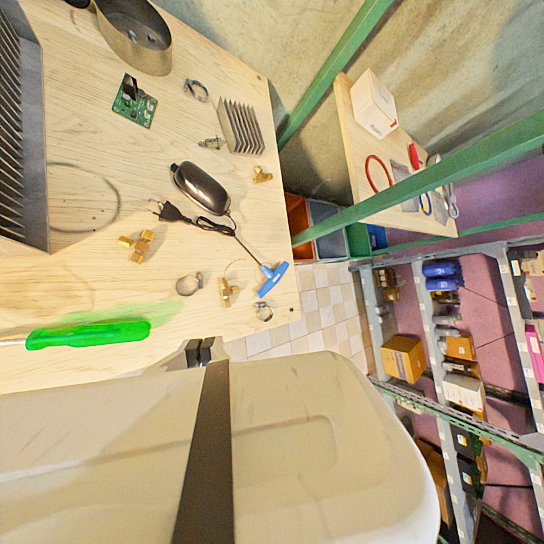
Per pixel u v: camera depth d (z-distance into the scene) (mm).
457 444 1089
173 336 242
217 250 292
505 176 1058
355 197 395
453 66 461
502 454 1149
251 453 58
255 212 345
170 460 57
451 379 1074
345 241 1101
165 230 254
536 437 775
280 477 52
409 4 341
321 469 52
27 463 55
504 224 768
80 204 208
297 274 1192
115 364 206
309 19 343
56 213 197
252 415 68
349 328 1423
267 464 55
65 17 225
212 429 57
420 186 271
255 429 64
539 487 782
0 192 152
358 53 406
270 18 334
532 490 1060
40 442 61
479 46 424
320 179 902
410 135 683
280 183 393
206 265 279
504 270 818
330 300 1342
